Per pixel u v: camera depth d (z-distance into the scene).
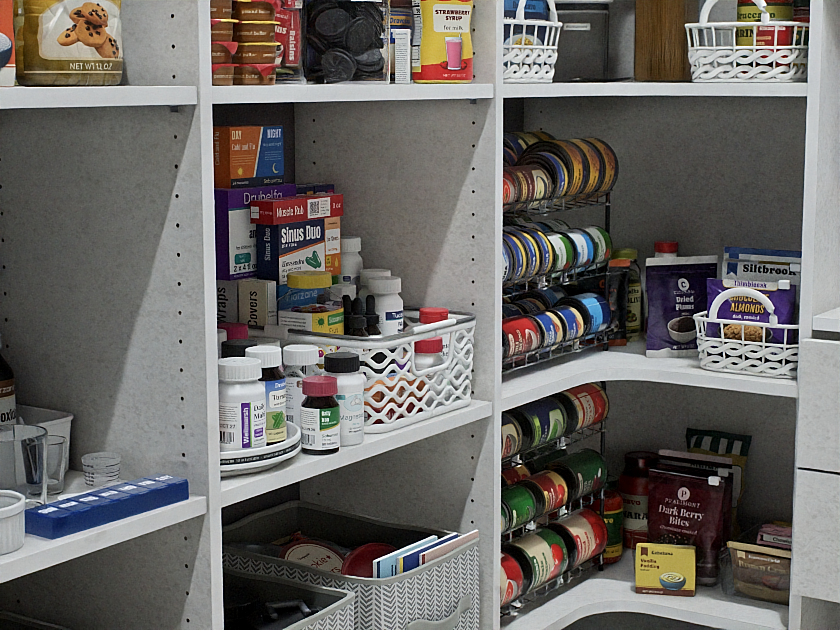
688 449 2.745
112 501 1.684
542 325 2.420
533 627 2.399
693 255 2.752
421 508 2.303
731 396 2.745
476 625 2.198
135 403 1.757
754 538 2.755
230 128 2.099
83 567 1.841
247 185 2.136
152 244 1.712
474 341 2.213
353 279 2.249
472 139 2.173
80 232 1.772
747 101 2.660
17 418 1.856
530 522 2.459
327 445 1.895
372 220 2.287
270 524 2.348
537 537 2.499
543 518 2.642
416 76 2.085
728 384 2.385
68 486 1.755
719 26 2.335
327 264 2.208
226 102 1.687
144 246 1.719
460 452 2.251
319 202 2.179
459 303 2.220
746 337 2.408
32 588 1.897
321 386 1.885
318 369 2.033
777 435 2.706
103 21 1.596
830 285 2.350
